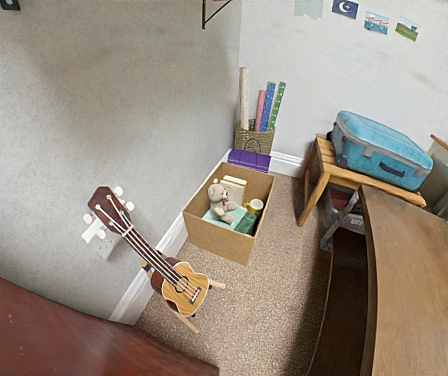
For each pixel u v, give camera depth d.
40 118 0.155
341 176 0.639
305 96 0.908
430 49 0.350
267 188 0.915
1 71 0.072
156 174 0.530
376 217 0.424
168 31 0.342
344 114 0.688
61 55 0.143
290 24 0.650
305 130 1.050
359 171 0.634
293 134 1.103
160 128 0.483
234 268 0.740
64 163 0.227
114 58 0.246
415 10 0.278
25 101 0.120
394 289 0.245
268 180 0.879
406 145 0.476
